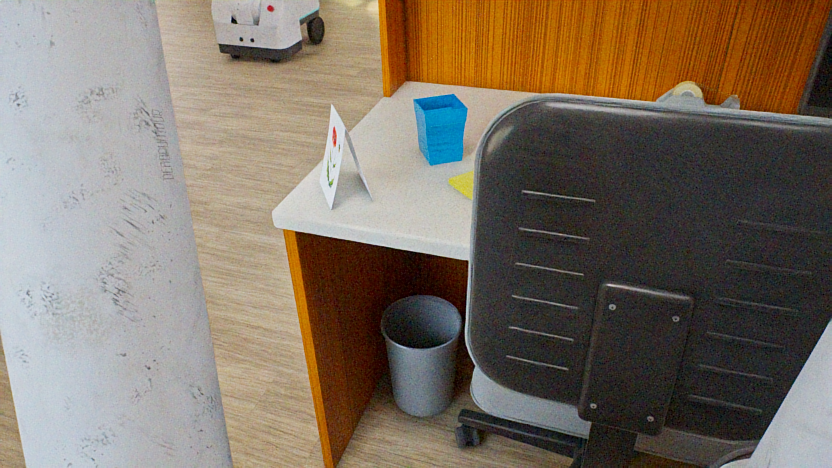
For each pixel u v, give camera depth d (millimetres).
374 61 3923
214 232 2332
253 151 2897
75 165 336
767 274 685
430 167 1153
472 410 1489
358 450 1510
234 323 1905
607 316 753
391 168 1154
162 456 359
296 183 2630
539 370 845
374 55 4022
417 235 967
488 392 1064
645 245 715
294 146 2930
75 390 341
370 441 1531
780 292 690
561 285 774
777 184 640
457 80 1496
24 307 339
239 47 3927
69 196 336
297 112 3270
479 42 1428
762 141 629
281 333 1862
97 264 341
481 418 1462
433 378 1502
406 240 971
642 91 1371
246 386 1691
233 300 1997
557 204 727
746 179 647
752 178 645
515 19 1374
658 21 1284
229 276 2103
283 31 3791
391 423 1575
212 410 394
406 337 1641
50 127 332
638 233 711
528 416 1049
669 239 702
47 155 332
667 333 737
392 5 1365
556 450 1387
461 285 1809
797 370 727
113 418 346
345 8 5041
